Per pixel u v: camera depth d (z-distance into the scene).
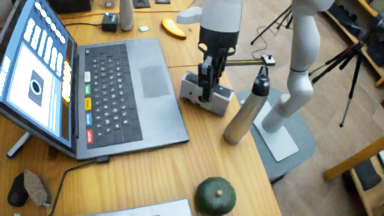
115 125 0.436
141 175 0.405
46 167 0.379
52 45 0.404
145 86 0.506
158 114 0.469
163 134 0.444
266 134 1.015
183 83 0.482
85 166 0.396
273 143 0.992
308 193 1.191
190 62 0.596
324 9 0.478
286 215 1.101
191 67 0.585
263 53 1.872
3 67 0.245
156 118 0.463
